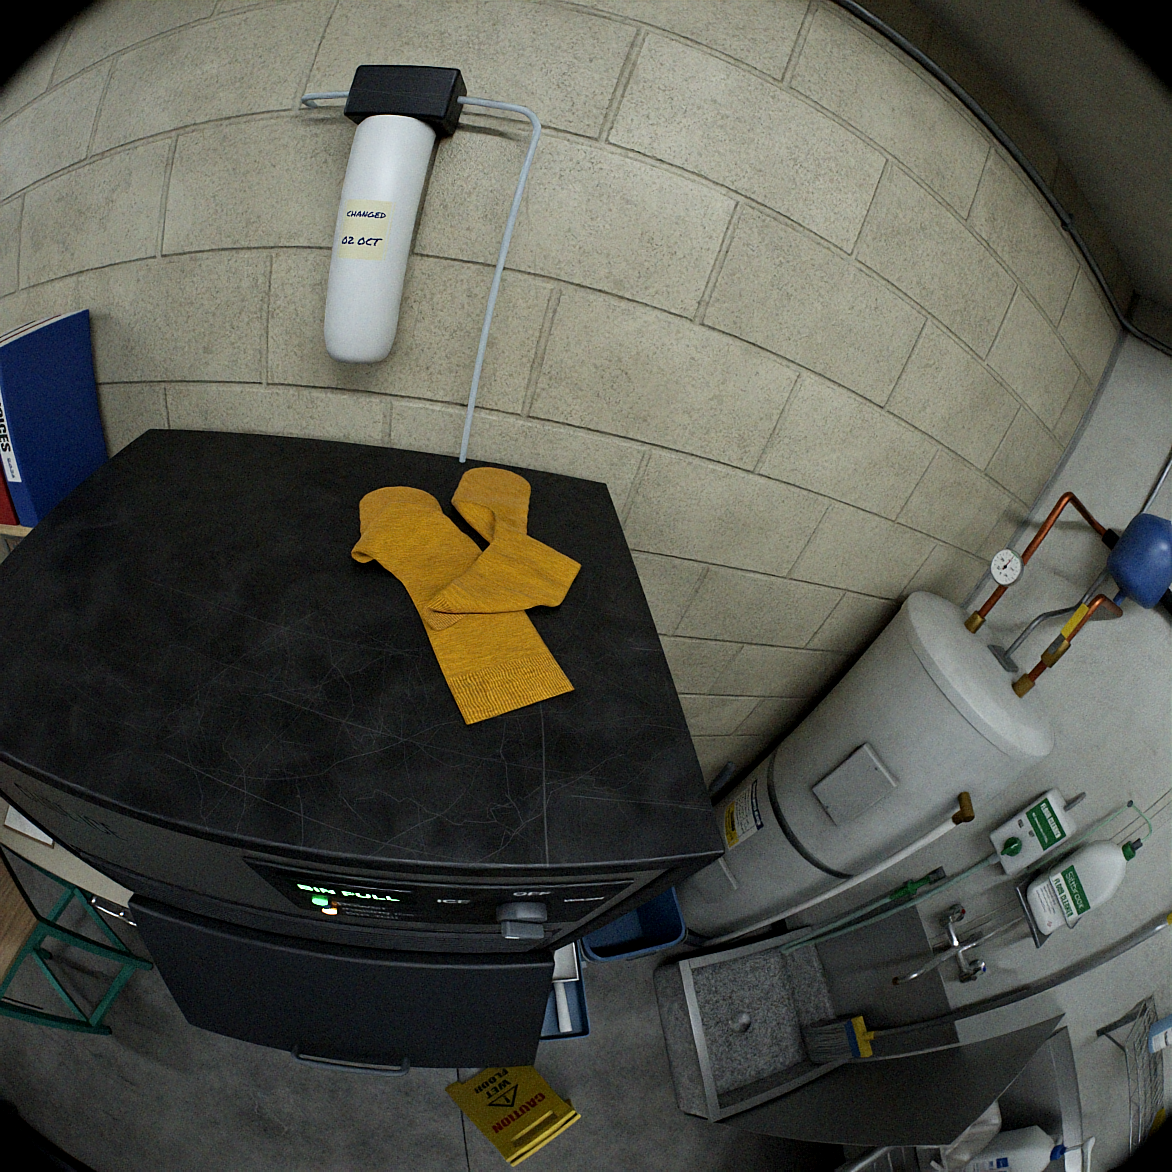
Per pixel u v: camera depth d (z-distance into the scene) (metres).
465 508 0.500
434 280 0.488
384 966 0.518
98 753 0.187
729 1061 1.096
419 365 0.562
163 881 0.323
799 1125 0.601
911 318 0.561
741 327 0.576
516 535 0.489
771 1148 0.802
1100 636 0.665
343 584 0.380
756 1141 0.835
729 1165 0.752
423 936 0.419
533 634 0.400
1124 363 0.523
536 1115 0.635
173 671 0.257
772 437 0.704
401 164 0.320
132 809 0.178
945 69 0.226
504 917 0.304
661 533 0.813
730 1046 1.147
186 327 0.433
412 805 0.257
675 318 0.562
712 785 1.171
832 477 0.769
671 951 1.471
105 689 0.219
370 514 0.465
